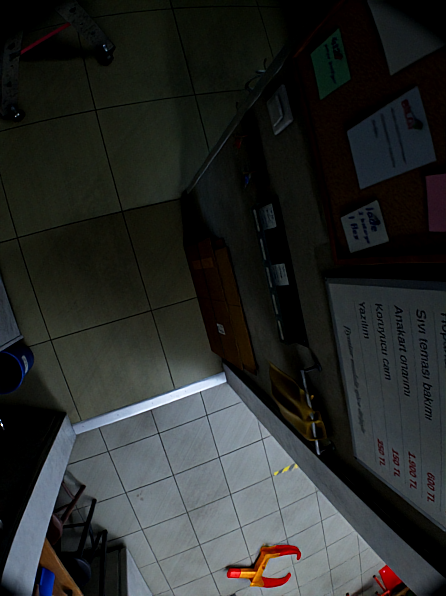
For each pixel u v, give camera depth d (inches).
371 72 15.97
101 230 68.25
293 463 90.00
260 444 85.98
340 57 17.43
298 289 33.14
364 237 20.97
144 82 66.70
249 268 45.37
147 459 77.33
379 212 19.04
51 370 68.58
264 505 89.04
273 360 46.93
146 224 70.80
